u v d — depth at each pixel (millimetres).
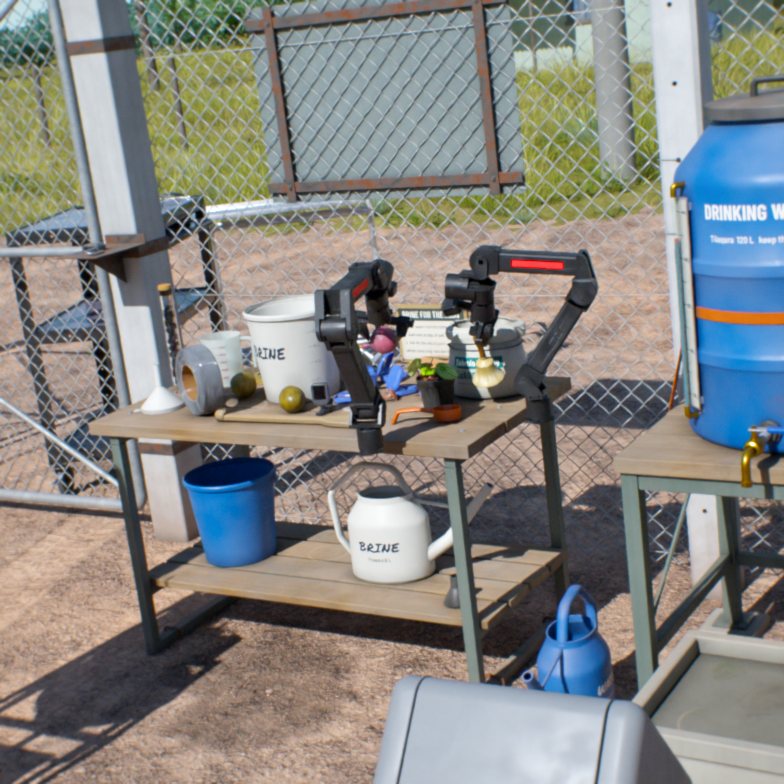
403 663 3900
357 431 3403
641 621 3271
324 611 4299
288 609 4346
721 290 3040
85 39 4608
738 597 3817
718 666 3250
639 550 3221
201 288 6010
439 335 4034
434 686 1895
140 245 4694
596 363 6724
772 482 3006
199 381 3832
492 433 3493
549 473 3936
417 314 4050
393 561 3843
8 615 4566
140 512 5391
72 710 3865
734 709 3056
